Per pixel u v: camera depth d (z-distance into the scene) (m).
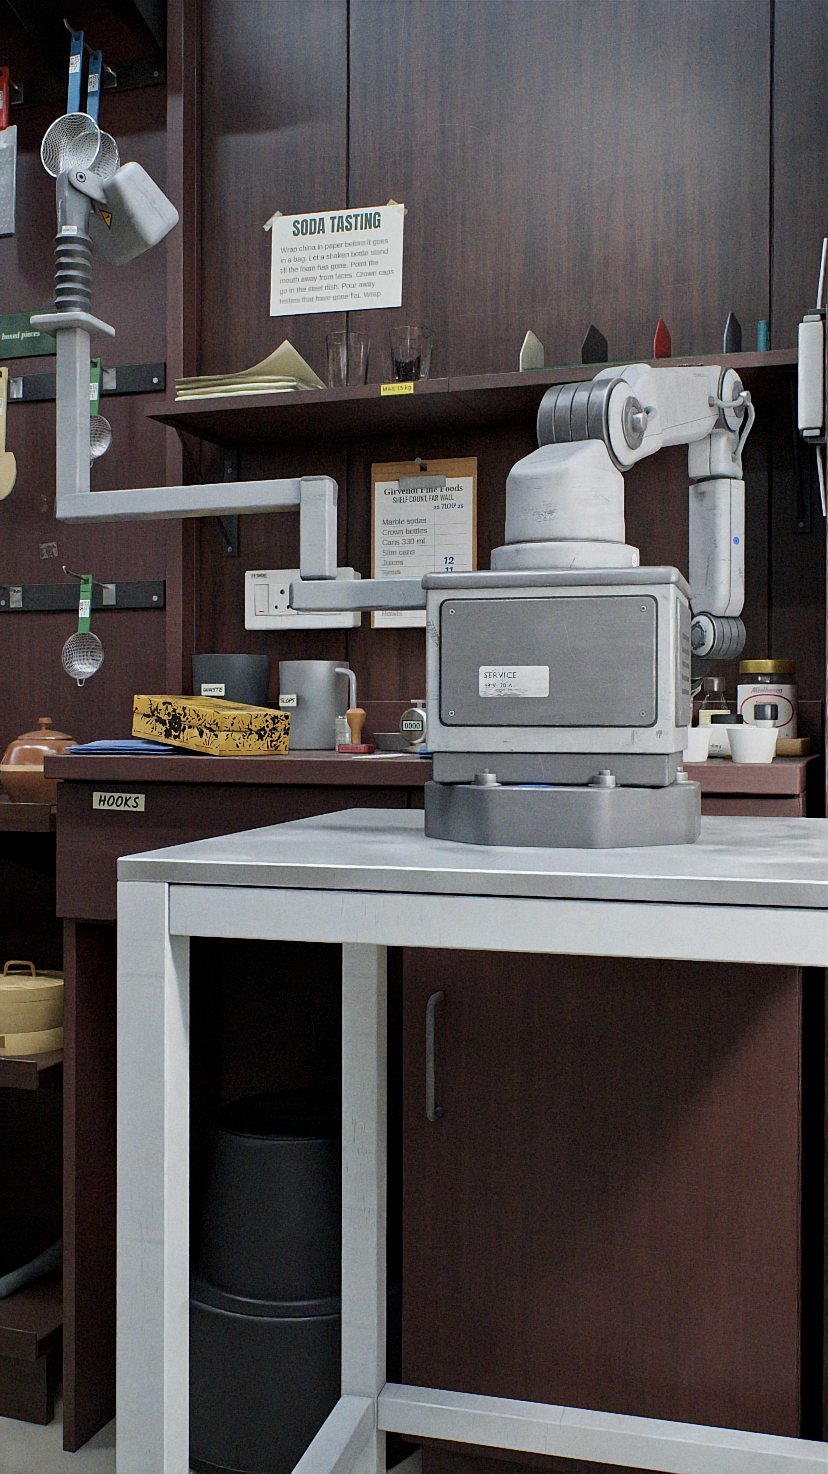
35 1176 2.185
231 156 2.084
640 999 1.455
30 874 2.186
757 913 0.844
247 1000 2.069
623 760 1.051
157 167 2.103
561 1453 1.389
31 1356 1.759
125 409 2.124
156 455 2.106
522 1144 1.499
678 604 1.050
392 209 1.994
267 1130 1.737
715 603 1.428
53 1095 2.173
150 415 1.883
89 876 1.682
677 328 1.859
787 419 1.811
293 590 1.158
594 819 1.031
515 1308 1.502
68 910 1.692
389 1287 1.737
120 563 2.128
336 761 1.543
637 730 1.044
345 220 2.019
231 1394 1.653
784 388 1.716
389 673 2.001
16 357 2.187
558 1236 1.486
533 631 1.062
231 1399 1.652
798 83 1.805
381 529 1.979
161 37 2.061
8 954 2.200
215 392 1.878
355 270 2.014
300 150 2.046
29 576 2.184
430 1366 1.536
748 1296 1.418
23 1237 2.110
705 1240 1.433
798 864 0.925
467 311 1.959
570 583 1.053
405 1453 1.701
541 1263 1.492
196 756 1.607
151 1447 0.952
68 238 1.250
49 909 2.174
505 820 1.048
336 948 2.019
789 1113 1.404
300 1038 2.039
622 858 0.961
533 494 1.107
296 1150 1.697
